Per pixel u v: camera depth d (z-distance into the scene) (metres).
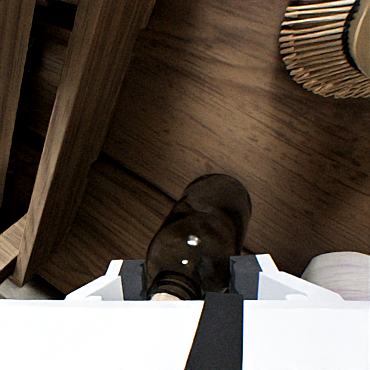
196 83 0.149
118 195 0.216
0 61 0.078
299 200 0.148
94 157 0.194
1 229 0.253
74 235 0.262
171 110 0.164
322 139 0.130
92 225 0.244
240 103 0.142
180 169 0.179
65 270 0.292
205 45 0.137
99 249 0.253
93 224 0.243
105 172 0.212
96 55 0.118
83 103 0.135
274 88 0.131
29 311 0.104
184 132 0.166
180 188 0.186
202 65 0.143
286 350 0.063
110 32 0.116
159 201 0.199
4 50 0.077
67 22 0.169
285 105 0.132
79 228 0.254
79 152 0.167
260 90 0.134
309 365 0.058
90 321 0.091
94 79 0.130
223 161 0.162
